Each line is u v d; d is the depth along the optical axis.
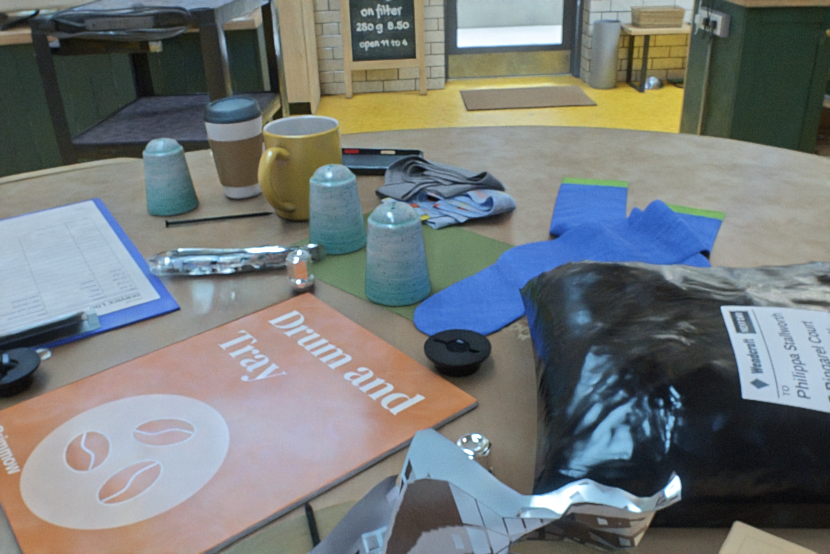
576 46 5.799
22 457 0.455
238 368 0.538
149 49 2.174
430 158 0.971
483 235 0.745
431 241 0.735
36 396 0.514
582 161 0.939
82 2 2.925
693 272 0.517
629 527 0.258
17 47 2.930
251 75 3.030
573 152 0.973
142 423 0.483
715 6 3.539
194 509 0.412
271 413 0.489
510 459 0.448
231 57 2.994
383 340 0.565
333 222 0.701
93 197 0.889
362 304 0.627
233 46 2.973
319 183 0.692
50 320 0.571
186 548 0.386
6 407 0.512
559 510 0.282
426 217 0.770
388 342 0.572
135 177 0.949
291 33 4.850
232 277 0.681
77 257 0.725
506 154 0.975
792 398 0.379
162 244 0.755
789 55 3.334
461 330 0.551
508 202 0.782
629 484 0.376
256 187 0.863
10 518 0.408
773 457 0.368
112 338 0.591
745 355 0.407
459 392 0.502
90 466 0.447
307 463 0.444
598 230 0.698
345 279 0.668
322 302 0.622
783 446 0.368
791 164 0.906
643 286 0.496
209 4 2.216
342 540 0.282
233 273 0.689
